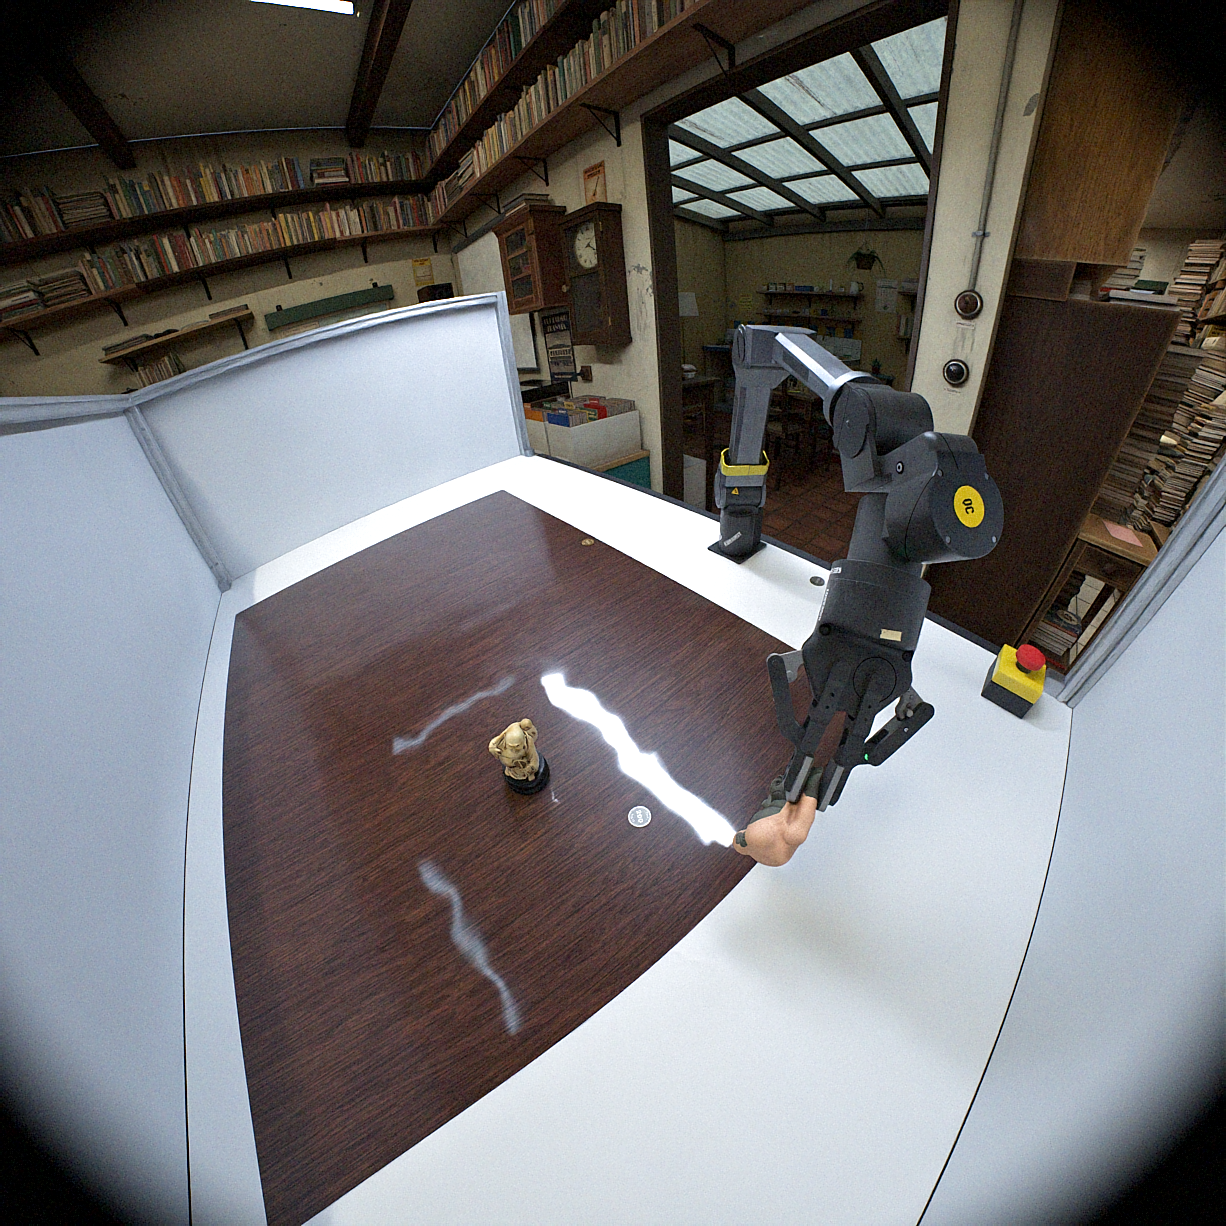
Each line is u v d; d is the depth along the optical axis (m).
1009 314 0.754
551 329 2.228
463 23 1.116
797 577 0.687
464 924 0.308
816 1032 0.210
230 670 0.615
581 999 0.255
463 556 0.849
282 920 0.293
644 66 0.832
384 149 1.925
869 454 0.237
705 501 2.595
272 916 0.295
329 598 0.777
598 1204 0.138
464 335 1.064
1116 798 0.216
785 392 2.555
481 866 0.356
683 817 0.386
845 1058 0.191
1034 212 0.578
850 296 3.393
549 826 0.390
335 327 0.811
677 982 0.261
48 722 0.233
